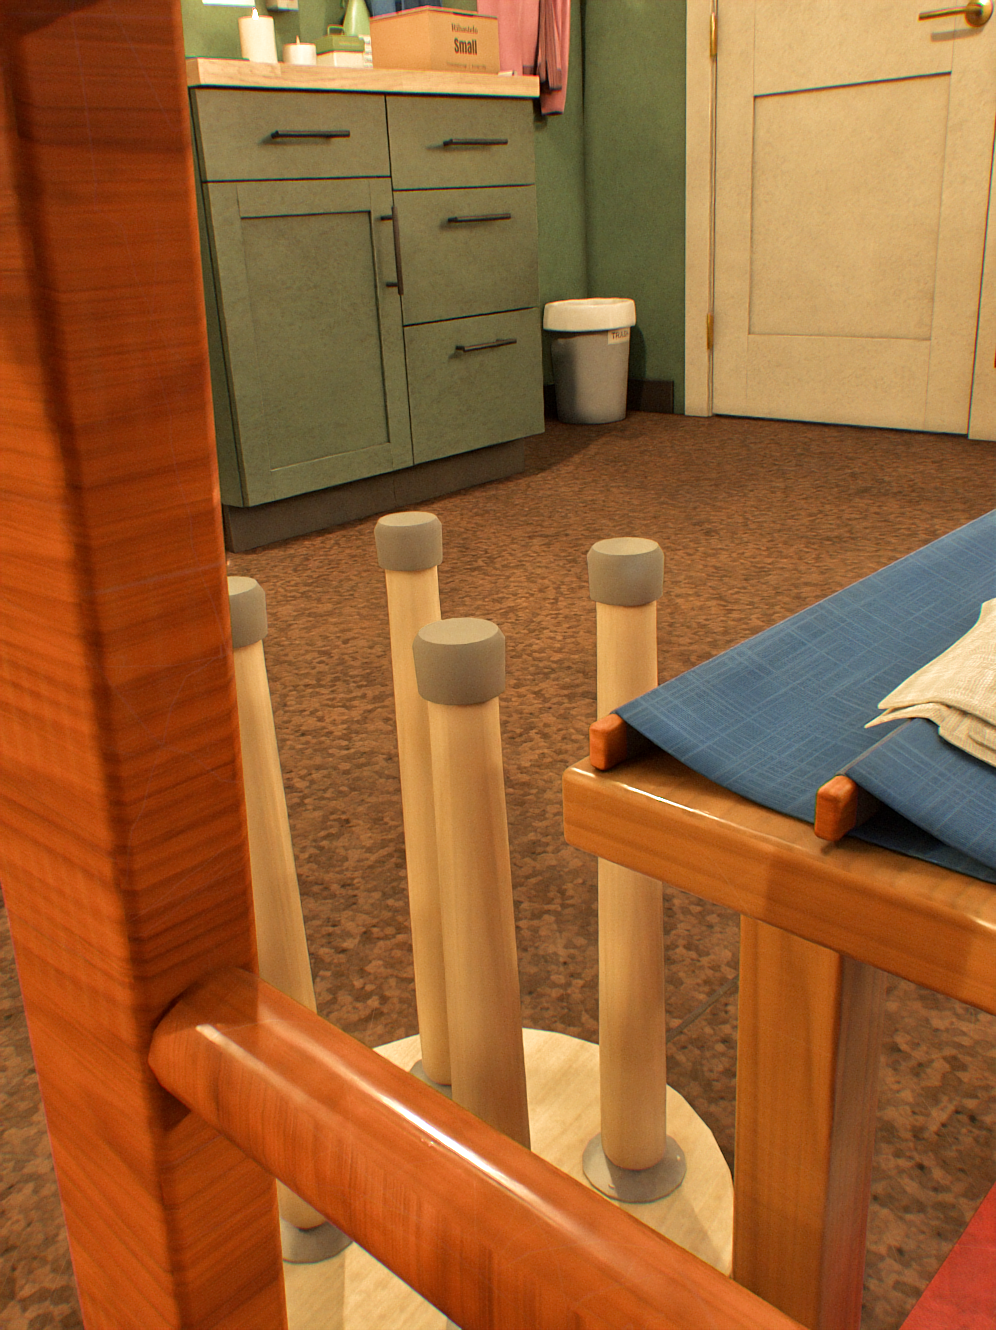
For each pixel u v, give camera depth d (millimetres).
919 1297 695
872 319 3116
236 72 2046
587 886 1135
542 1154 783
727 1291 129
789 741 366
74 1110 215
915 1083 861
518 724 1501
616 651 629
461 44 2510
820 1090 437
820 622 435
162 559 159
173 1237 202
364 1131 155
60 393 142
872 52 2907
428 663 501
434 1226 144
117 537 153
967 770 325
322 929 1092
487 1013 562
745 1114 468
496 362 2691
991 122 2769
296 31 2764
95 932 182
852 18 2916
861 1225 488
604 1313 128
